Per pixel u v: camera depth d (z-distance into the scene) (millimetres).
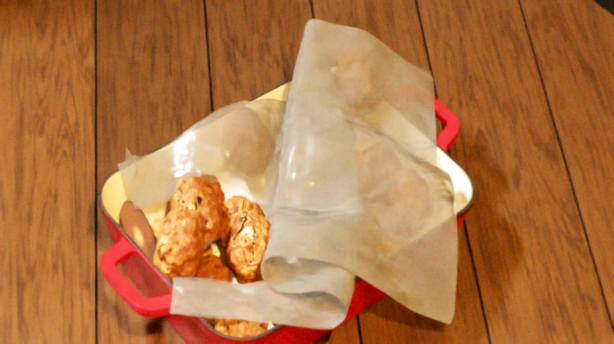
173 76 2116
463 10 2262
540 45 2223
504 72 2177
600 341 1860
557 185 2033
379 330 1844
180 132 2043
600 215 2003
